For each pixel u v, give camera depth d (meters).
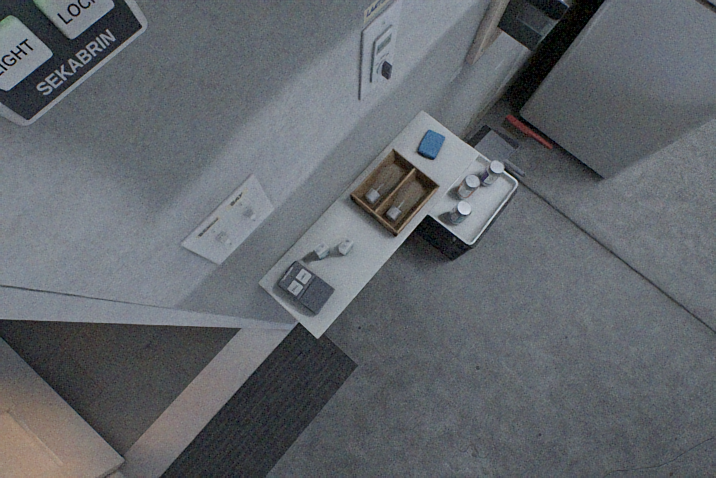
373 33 0.393
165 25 0.210
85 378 1.528
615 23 1.207
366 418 1.512
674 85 1.224
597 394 1.546
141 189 0.285
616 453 1.495
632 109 1.383
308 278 0.671
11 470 1.104
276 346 1.562
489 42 0.782
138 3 0.191
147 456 1.460
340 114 0.481
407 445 1.491
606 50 1.289
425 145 0.752
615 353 1.584
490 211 1.421
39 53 0.149
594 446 1.500
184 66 0.239
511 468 1.478
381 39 0.407
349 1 0.331
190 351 1.558
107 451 1.425
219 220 0.406
